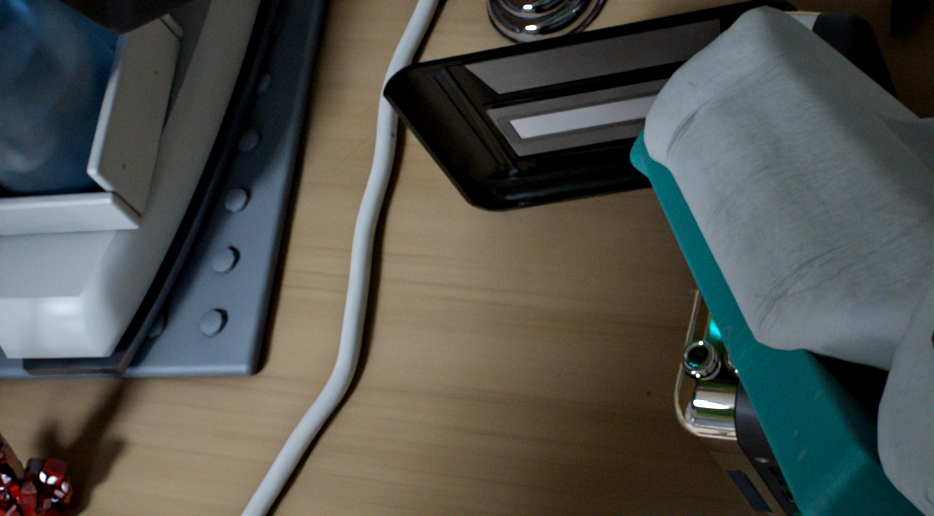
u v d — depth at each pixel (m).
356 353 0.594
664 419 0.555
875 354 0.083
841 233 0.090
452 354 0.587
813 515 0.077
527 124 0.569
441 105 0.561
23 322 0.602
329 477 0.585
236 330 0.610
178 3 0.392
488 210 0.600
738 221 0.101
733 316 0.096
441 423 0.579
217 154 0.630
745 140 0.109
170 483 0.603
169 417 0.613
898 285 0.082
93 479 0.613
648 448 0.554
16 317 0.603
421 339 0.593
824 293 0.086
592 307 0.578
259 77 0.645
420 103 0.558
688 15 0.521
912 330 0.076
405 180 0.619
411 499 0.572
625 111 0.562
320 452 0.589
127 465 0.611
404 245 0.609
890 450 0.072
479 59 0.540
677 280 0.572
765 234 0.096
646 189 0.588
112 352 0.613
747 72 0.119
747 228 0.099
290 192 0.632
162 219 0.610
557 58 0.539
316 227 0.623
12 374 0.634
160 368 0.614
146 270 0.608
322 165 0.632
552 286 0.585
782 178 0.100
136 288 0.606
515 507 0.560
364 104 0.636
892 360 0.076
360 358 0.598
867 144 0.098
